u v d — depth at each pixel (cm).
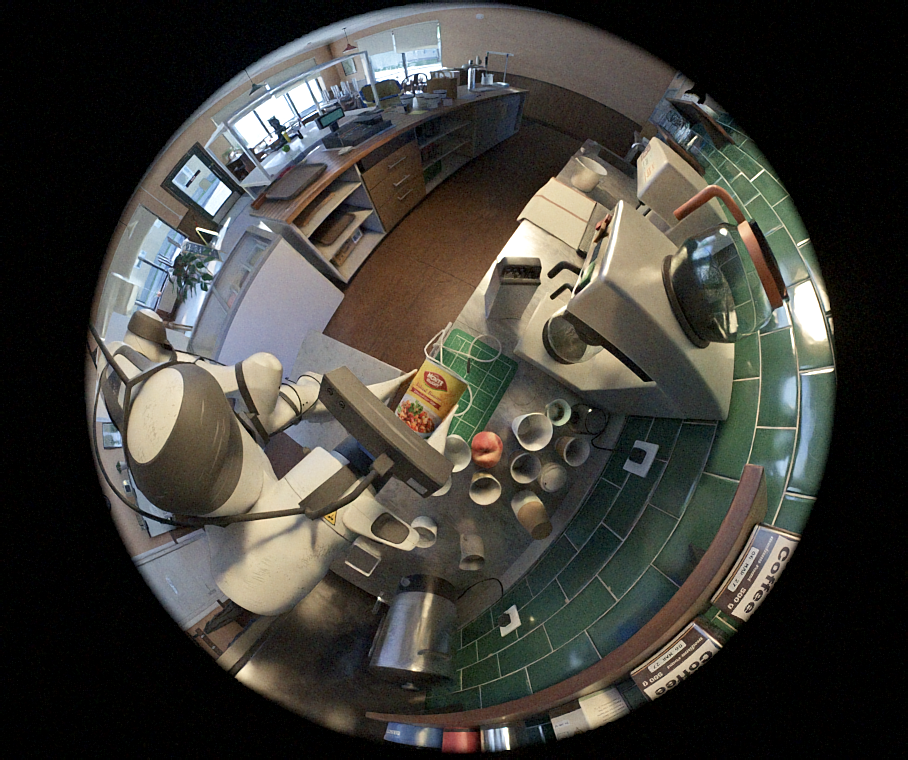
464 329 61.0
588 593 24.8
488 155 175.1
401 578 53.3
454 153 160.3
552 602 30.1
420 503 56.4
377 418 14.7
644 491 31.8
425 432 29.1
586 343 40.8
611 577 23.6
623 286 17.5
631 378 34.4
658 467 31.7
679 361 18.2
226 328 64.7
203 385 6.4
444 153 128.5
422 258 158.7
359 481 14.9
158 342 10.0
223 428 6.9
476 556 50.0
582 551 36.4
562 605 27.1
